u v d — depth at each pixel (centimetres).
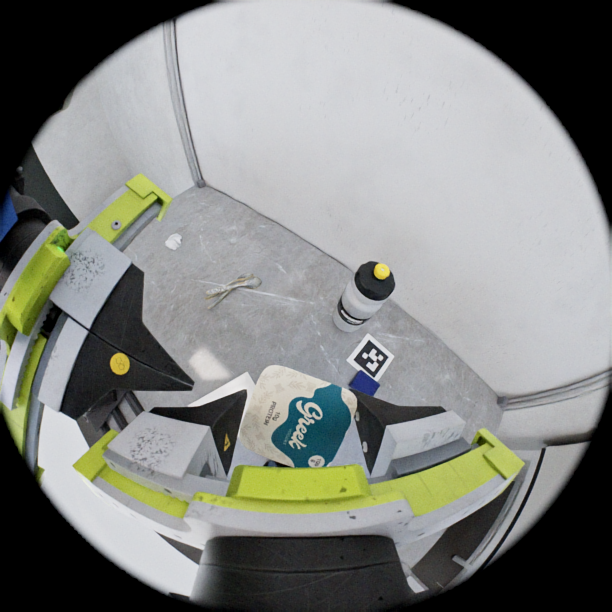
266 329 42.1
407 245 33.8
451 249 27.9
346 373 39.4
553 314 16.0
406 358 41.6
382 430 7.0
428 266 34.0
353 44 9.9
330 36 9.6
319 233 48.8
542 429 30.3
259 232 54.5
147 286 44.0
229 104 29.7
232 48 14.8
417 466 5.1
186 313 42.0
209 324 41.4
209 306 42.6
